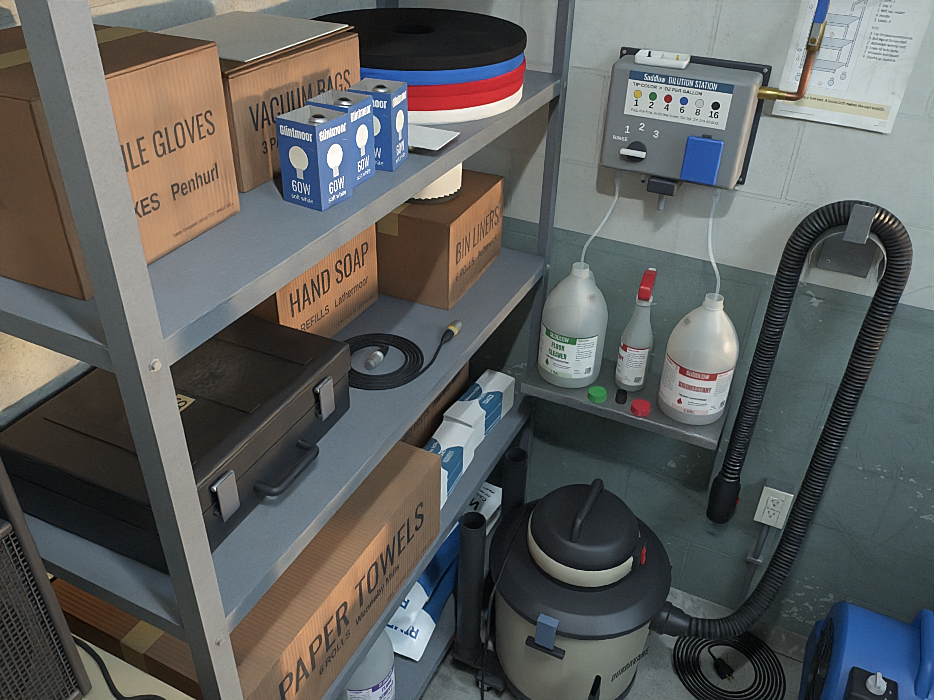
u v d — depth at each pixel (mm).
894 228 1497
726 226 1713
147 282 736
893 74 1436
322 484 1234
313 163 1015
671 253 1800
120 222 689
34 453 1076
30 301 836
